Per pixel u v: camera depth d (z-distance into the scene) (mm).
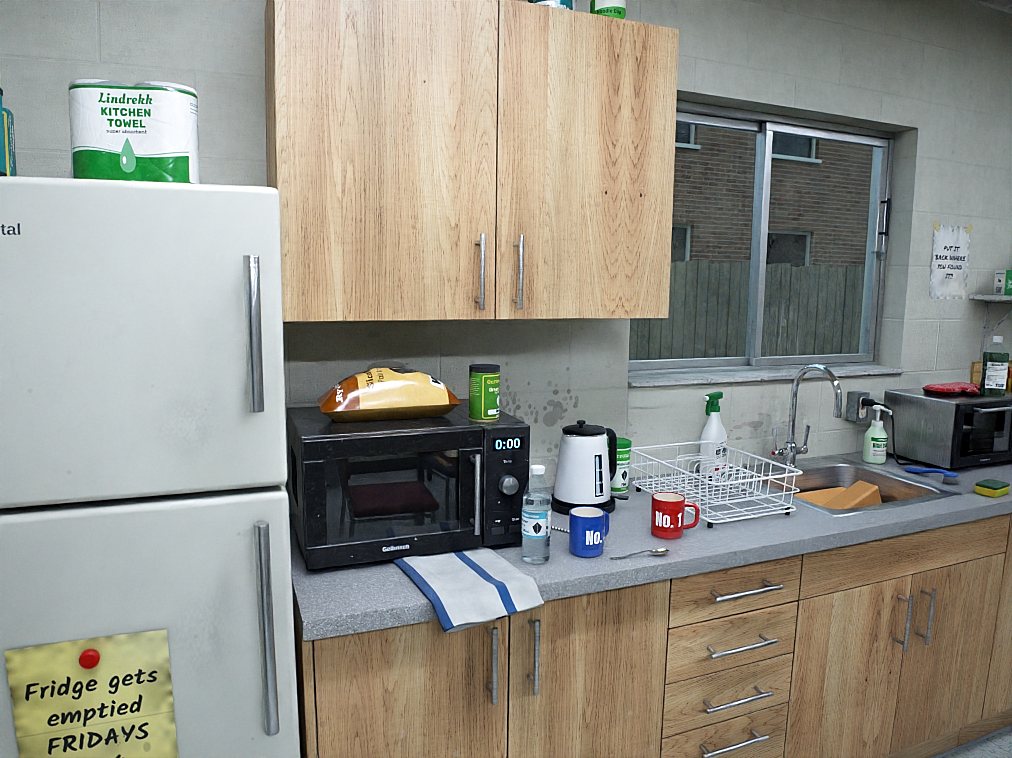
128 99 1284
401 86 1503
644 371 2338
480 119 1578
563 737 1577
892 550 1914
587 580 1495
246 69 1670
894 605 1950
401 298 1566
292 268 1469
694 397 2299
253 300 983
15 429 943
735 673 1750
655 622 1630
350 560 1494
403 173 1530
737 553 1645
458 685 1457
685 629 1668
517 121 1612
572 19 1628
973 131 2642
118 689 1036
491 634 1438
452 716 1462
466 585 1425
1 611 964
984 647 2151
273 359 1062
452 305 1613
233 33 1648
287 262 1464
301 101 1431
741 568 1709
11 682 976
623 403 2199
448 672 1444
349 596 1378
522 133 1620
